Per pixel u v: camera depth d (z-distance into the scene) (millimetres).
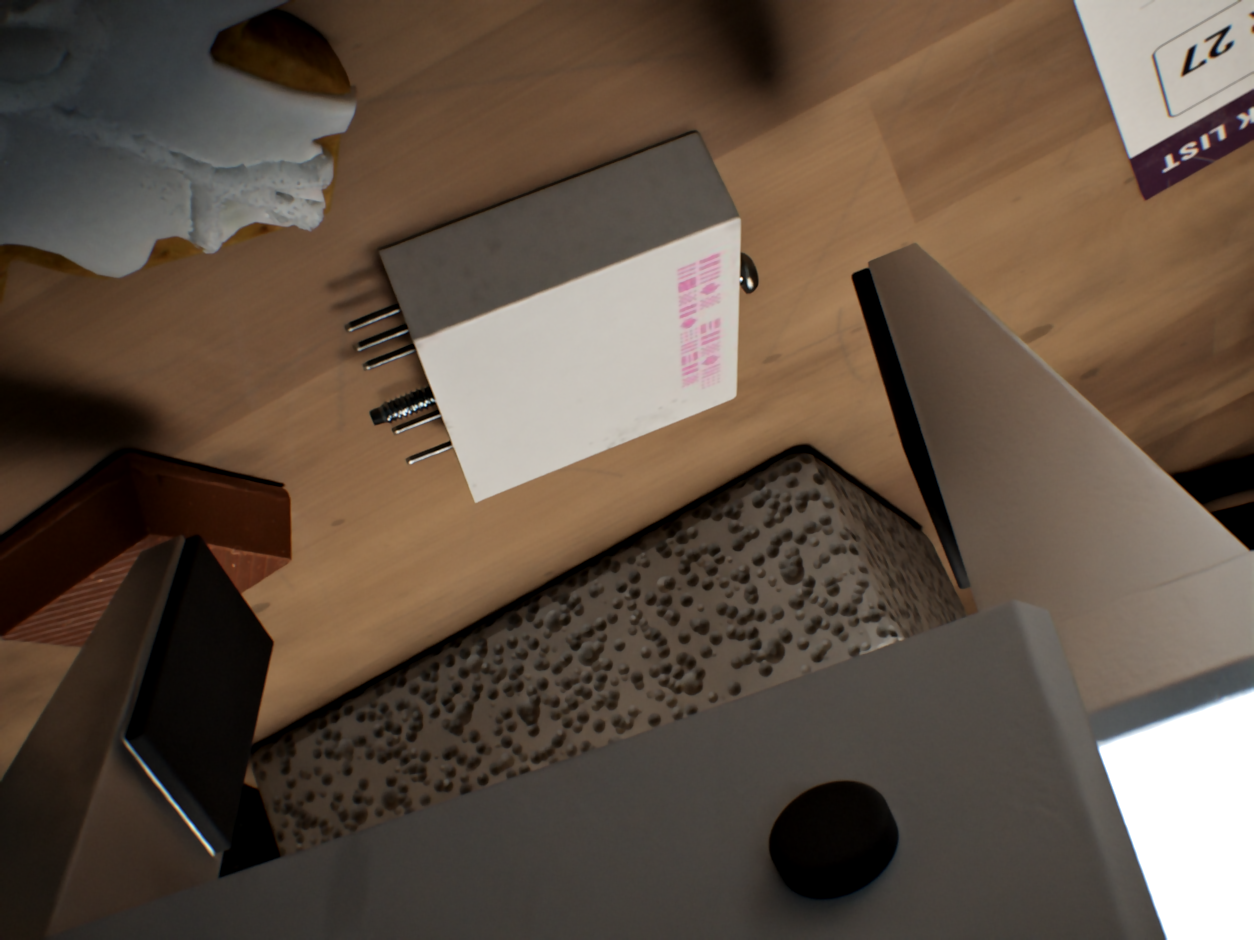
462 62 159
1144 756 106
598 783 92
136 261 154
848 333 255
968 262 249
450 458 238
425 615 292
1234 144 247
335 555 253
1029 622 89
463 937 87
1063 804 78
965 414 142
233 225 155
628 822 89
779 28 175
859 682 90
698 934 81
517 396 200
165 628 171
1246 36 218
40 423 186
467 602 294
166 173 143
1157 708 104
